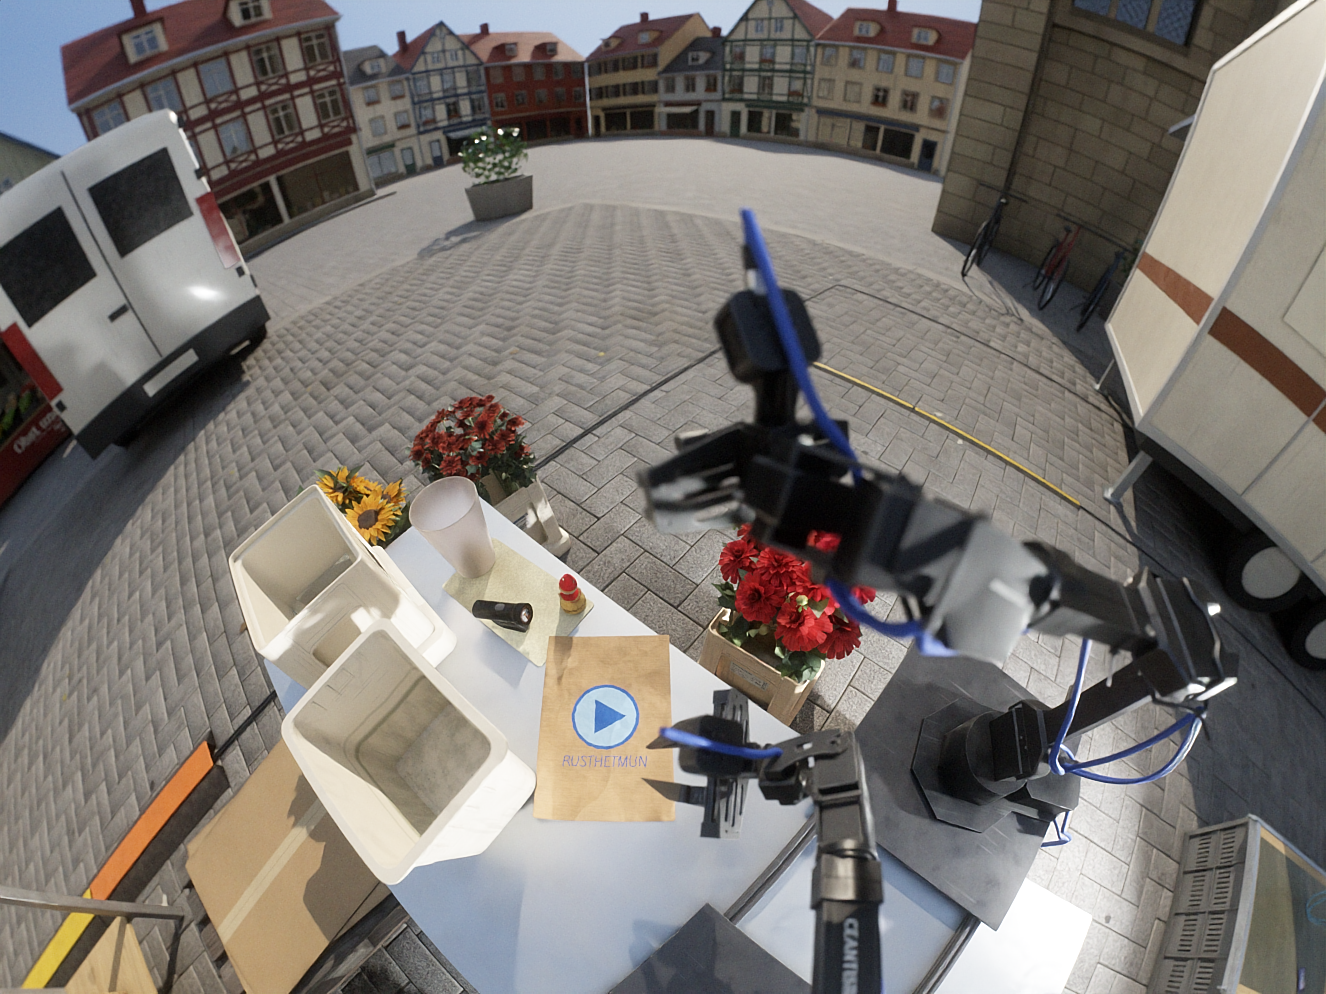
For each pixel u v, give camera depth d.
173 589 1.334
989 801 0.489
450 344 2.439
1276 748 0.840
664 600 1.372
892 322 2.674
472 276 3.301
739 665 1.005
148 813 0.727
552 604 0.754
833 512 0.222
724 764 0.326
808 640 0.711
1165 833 0.802
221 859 0.652
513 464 1.114
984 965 0.396
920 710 0.617
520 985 0.407
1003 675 0.643
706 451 0.254
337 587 0.475
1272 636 1.173
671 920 0.474
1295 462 0.777
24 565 1.377
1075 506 1.655
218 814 0.724
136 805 0.762
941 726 0.591
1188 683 0.178
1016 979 0.371
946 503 0.196
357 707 0.479
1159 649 0.191
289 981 0.517
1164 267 1.292
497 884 0.490
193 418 2.304
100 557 1.442
